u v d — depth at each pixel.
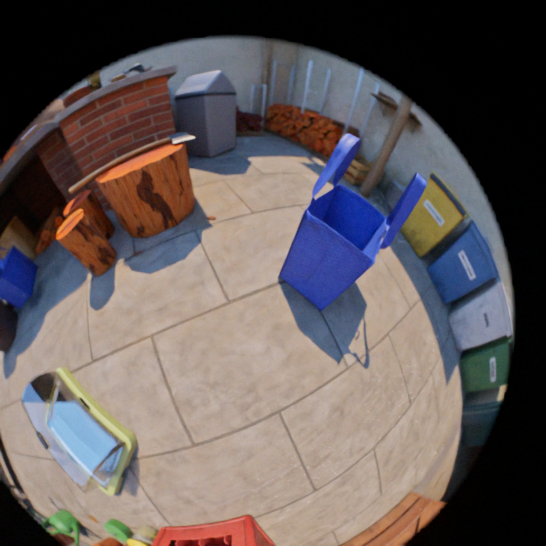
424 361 0.528
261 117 1.069
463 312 0.437
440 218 0.411
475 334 0.321
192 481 0.418
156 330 0.588
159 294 0.632
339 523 0.290
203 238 0.718
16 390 0.437
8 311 0.495
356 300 0.629
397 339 0.571
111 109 0.235
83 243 0.479
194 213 0.776
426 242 0.630
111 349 0.562
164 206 0.614
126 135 0.446
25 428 0.364
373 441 0.437
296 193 0.855
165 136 0.567
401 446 0.401
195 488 0.408
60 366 0.526
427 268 0.710
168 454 0.452
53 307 0.623
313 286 0.537
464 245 0.291
